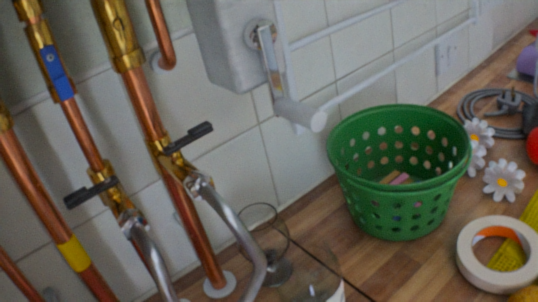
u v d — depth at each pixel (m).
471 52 0.858
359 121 0.579
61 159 0.386
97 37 0.370
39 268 0.403
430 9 0.698
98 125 0.401
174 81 0.440
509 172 0.490
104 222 0.440
